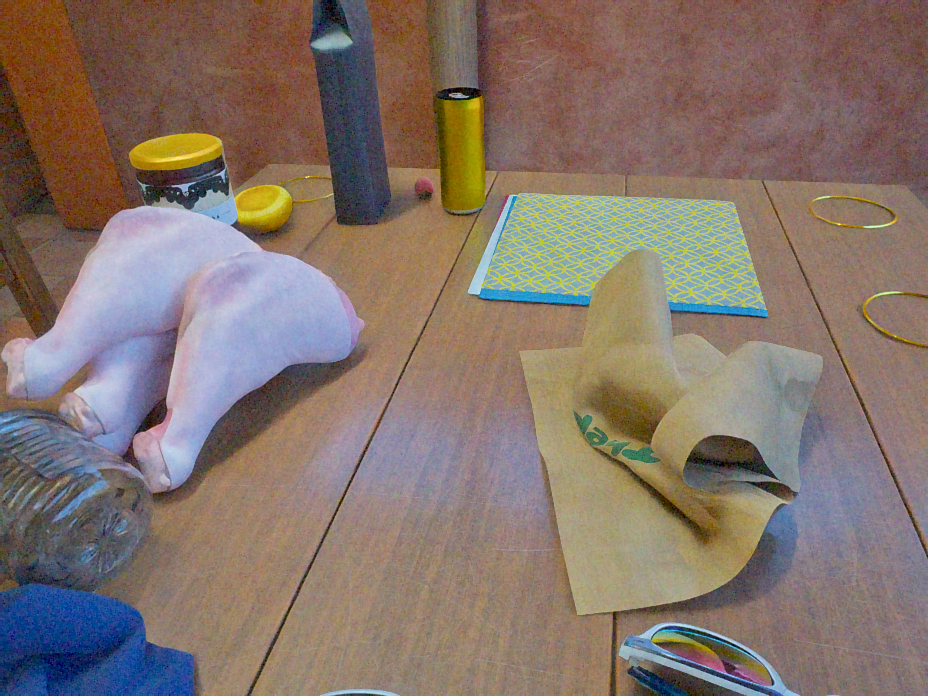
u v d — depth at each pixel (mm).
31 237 2716
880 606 348
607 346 443
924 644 329
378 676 327
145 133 2437
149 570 385
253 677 329
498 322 596
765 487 401
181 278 483
